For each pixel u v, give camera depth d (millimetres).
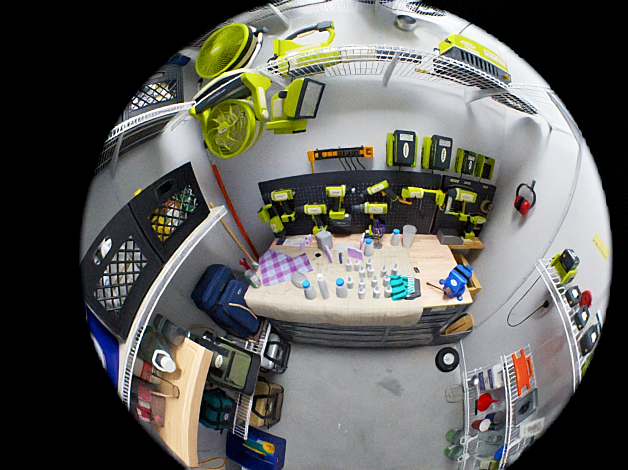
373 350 1382
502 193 727
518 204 580
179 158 510
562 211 250
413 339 1136
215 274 728
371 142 775
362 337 1117
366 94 570
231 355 592
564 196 217
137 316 185
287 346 1326
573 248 203
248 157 840
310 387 1144
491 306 878
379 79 493
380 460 563
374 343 1222
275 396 941
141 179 287
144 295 241
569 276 183
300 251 1098
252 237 1343
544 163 288
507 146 534
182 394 229
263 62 369
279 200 966
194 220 488
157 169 376
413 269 909
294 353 1392
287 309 813
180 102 197
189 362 337
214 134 366
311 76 492
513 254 684
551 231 353
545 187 339
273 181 934
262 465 400
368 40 294
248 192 1030
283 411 949
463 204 866
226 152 433
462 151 657
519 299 598
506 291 734
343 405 1014
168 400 175
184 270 682
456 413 758
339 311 777
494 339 761
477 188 813
